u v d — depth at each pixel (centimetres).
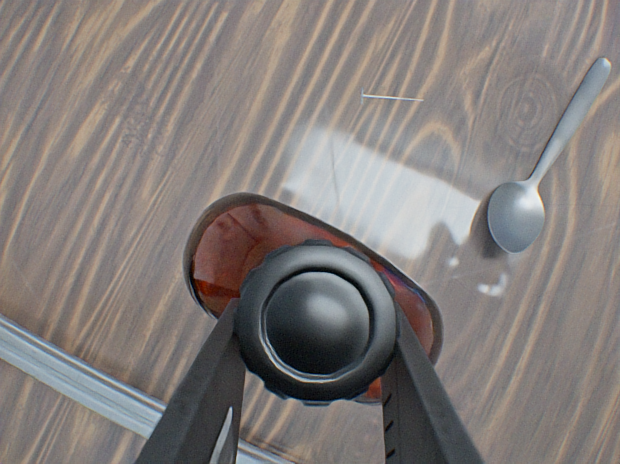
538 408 28.2
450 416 5.7
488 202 29.3
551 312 28.7
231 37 30.2
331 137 29.6
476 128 29.7
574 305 28.7
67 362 27.0
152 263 29.1
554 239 29.1
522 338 28.6
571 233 29.1
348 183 29.4
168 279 29.0
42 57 30.2
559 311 28.7
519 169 29.4
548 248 29.0
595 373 28.4
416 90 29.9
